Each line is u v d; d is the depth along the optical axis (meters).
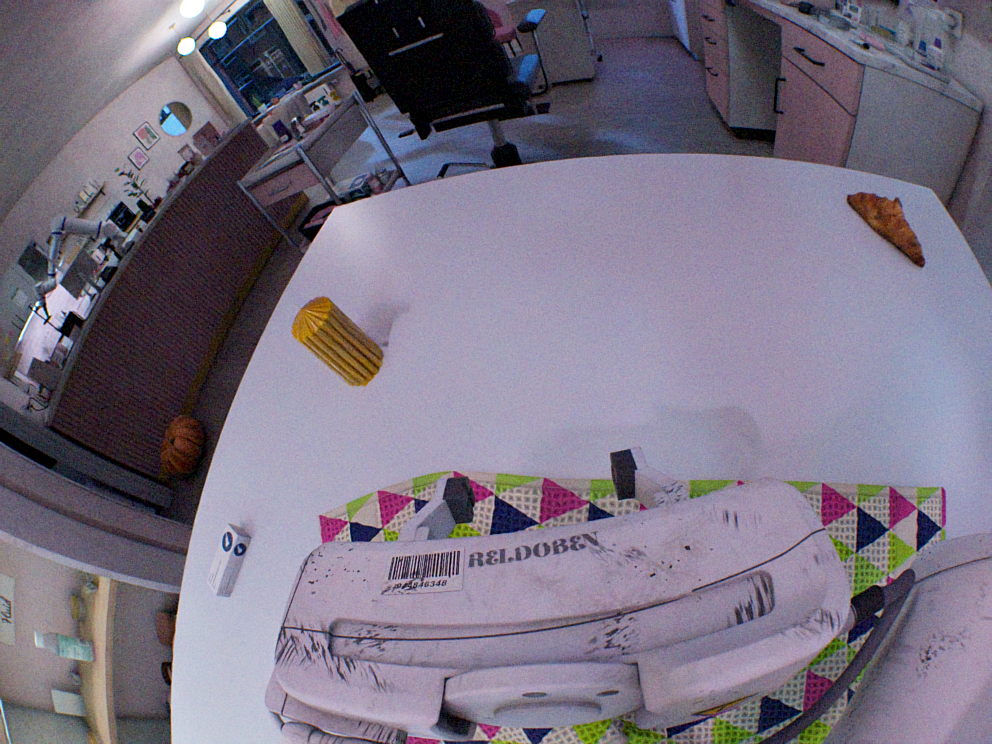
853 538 0.209
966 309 0.219
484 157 2.055
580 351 0.399
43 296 1.557
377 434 0.431
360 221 0.693
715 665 0.059
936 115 0.276
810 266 0.348
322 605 0.111
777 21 0.644
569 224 0.499
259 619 0.352
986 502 0.129
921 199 0.309
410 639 0.098
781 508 0.099
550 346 0.414
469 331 0.460
